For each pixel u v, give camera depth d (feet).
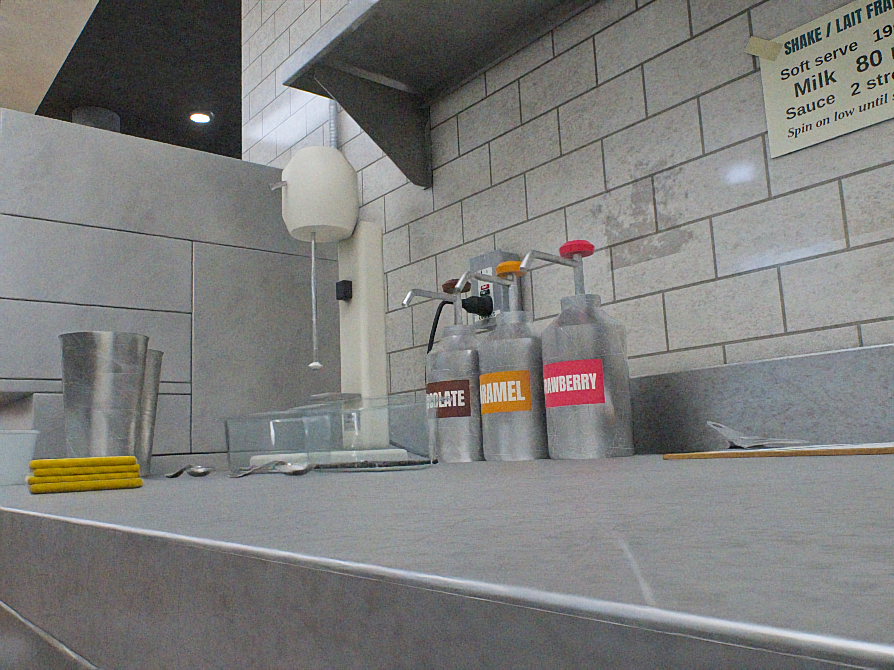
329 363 4.789
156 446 4.040
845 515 0.462
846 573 0.272
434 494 0.895
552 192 3.733
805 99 2.756
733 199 2.967
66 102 14.264
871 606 0.219
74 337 2.968
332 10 5.602
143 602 0.587
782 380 2.687
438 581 0.311
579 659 0.250
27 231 3.798
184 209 4.335
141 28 11.961
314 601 0.385
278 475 2.311
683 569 0.296
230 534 0.522
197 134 15.919
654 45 3.309
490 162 4.109
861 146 2.603
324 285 4.852
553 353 2.861
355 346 4.014
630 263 3.336
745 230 2.919
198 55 12.832
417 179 4.482
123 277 4.062
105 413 2.959
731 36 3.019
